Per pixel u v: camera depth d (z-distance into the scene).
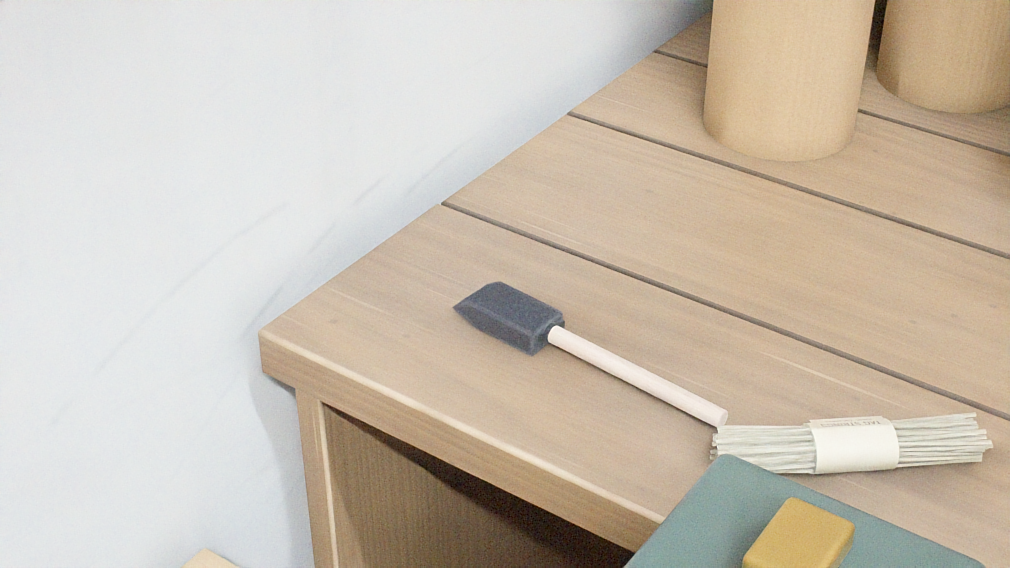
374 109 0.786
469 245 0.798
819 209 0.835
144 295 0.677
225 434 0.768
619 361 0.692
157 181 0.659
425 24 0.800
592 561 1.170
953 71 0.923
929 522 0.616
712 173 0.869
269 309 0.765
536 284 0.767
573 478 0.640
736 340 0.726
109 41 0.606
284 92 0.715
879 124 0.924
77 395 0.661
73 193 0.617
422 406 0.681
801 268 0.783
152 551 0.748
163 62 0.637
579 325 0.736
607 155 0.887
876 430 0.631
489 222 0.823
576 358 0.712
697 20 1.060
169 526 0.753
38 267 0.614
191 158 0.674
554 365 0.707
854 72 0.865
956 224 0.822
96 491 0.694
